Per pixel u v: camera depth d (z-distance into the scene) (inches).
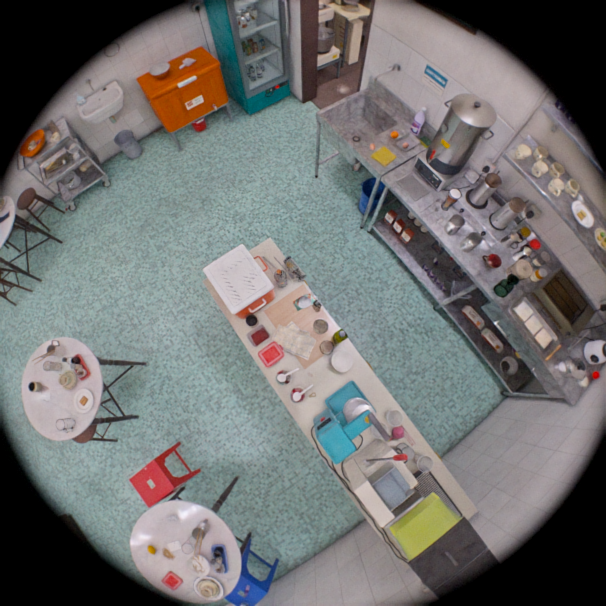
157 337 105.61
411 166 84.75
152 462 77.85
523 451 66.99
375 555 68.64
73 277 112.40
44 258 115.06
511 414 86.47
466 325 97.73
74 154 106.10
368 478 49.83
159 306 108.72
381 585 56.26
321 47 119.07
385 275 111.08
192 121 118.89
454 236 78.51
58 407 70.89
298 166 124.67
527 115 56.99
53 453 93.97
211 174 124.20
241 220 117.92
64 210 121.31
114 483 91.89
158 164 126.43
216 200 120.60
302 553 86.29
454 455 89.29
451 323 105.93
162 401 99.59
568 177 57.02
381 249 113.94
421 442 63.10
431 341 104.28
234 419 97.98
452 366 101.83
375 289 109.65
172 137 126.20
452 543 37.07
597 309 68.32
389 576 57.82
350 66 142.77
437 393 99.47
